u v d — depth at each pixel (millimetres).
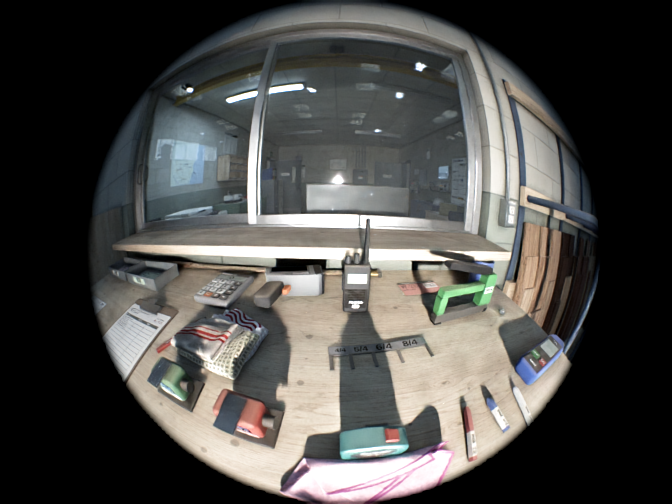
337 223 752
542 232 657
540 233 674
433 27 359
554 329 774
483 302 431
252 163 674
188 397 173
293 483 85
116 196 565
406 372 297
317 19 372
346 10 343
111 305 275
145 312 331
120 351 161
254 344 324
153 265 575
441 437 152
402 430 146
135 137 490
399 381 278
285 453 139
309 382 277
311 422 200
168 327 322
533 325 334
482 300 427
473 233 758
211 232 663
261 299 439
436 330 402
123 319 257
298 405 229
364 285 459
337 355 342
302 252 519
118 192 560
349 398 249
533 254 674
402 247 538
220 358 265
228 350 285
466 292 407
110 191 542
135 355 186
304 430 185
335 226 744
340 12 351
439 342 363
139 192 678
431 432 167
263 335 368
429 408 213
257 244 529
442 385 254
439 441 146
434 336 383
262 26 359
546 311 724
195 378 223
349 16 367
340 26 427
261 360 311
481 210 720
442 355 325
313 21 378
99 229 396
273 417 168
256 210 734
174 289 487
